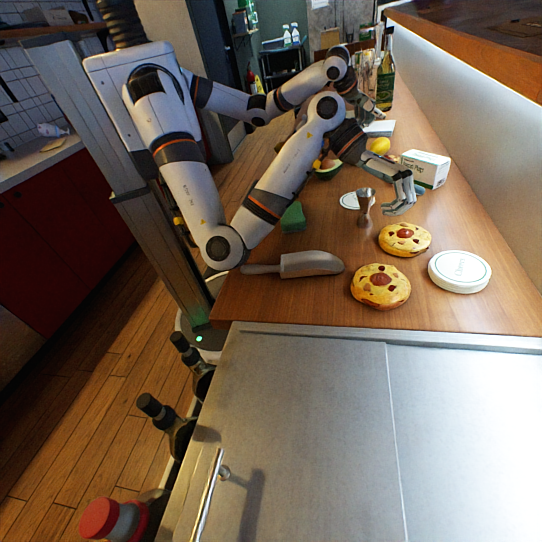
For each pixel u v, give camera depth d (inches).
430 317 18.39
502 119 22.76
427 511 11.64
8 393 57.10
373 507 11.81
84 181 70.10
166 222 35.38
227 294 23.39
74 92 25.30
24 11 77.52
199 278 48.82
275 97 35.28
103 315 70.54
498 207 23.18
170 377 54.08
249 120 38.32
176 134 20.72
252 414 15.47
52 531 39.69
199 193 20.71
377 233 25.72
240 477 13.41
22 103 79.07
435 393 14.82
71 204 66.81
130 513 13.10
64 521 40.26
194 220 20.82
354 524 11.54
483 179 25.76
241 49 145.02
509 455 12.50
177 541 12.16
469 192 27.83
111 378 56.30
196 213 20.69
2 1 75.29
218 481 13.45
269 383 16.61
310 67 31.39
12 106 76.79
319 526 11.68
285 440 14.23
